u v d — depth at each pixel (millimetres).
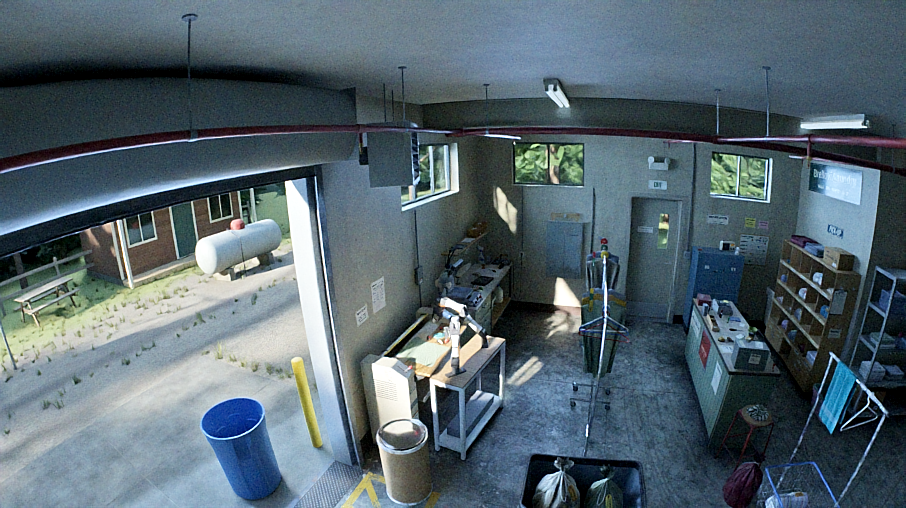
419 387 3743
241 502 2927
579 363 5161
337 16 1219
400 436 3028
